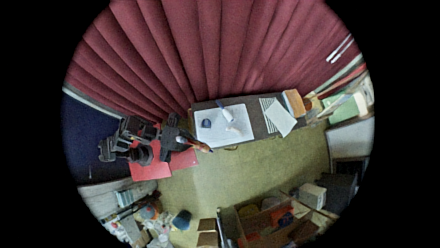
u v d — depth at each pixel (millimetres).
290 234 327
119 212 349
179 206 1051
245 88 908
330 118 1366
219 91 959
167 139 180
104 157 218
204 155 1322
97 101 466
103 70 280
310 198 743
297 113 694
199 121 732
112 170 550
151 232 769
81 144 278
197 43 401
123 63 347
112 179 495
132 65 361
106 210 227
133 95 590
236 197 1124
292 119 722
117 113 733
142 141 202
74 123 232
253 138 696
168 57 397
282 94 795
